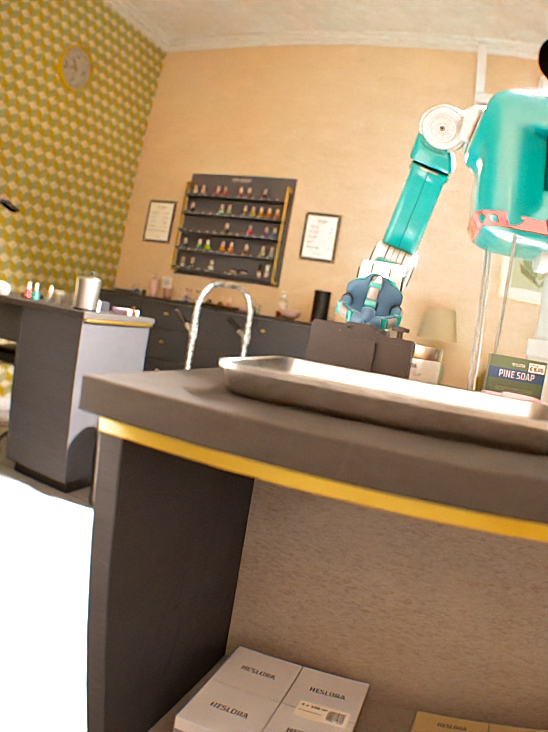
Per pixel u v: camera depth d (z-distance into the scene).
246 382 0.361
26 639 1.062
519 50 3.048
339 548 0.547
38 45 2.773
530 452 0.311
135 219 4.006
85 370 2.070
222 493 0.506
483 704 0.483
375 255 1.103
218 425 0.303
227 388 0.393
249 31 3.644
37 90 2.883
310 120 3.565
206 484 0.470
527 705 0.466
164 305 3.493
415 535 0.522
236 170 3.736
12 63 2.635
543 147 0.904
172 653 0.452
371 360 0.522
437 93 3.277
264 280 3.615
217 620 0.548
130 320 2.286
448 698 0.497
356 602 0.539
